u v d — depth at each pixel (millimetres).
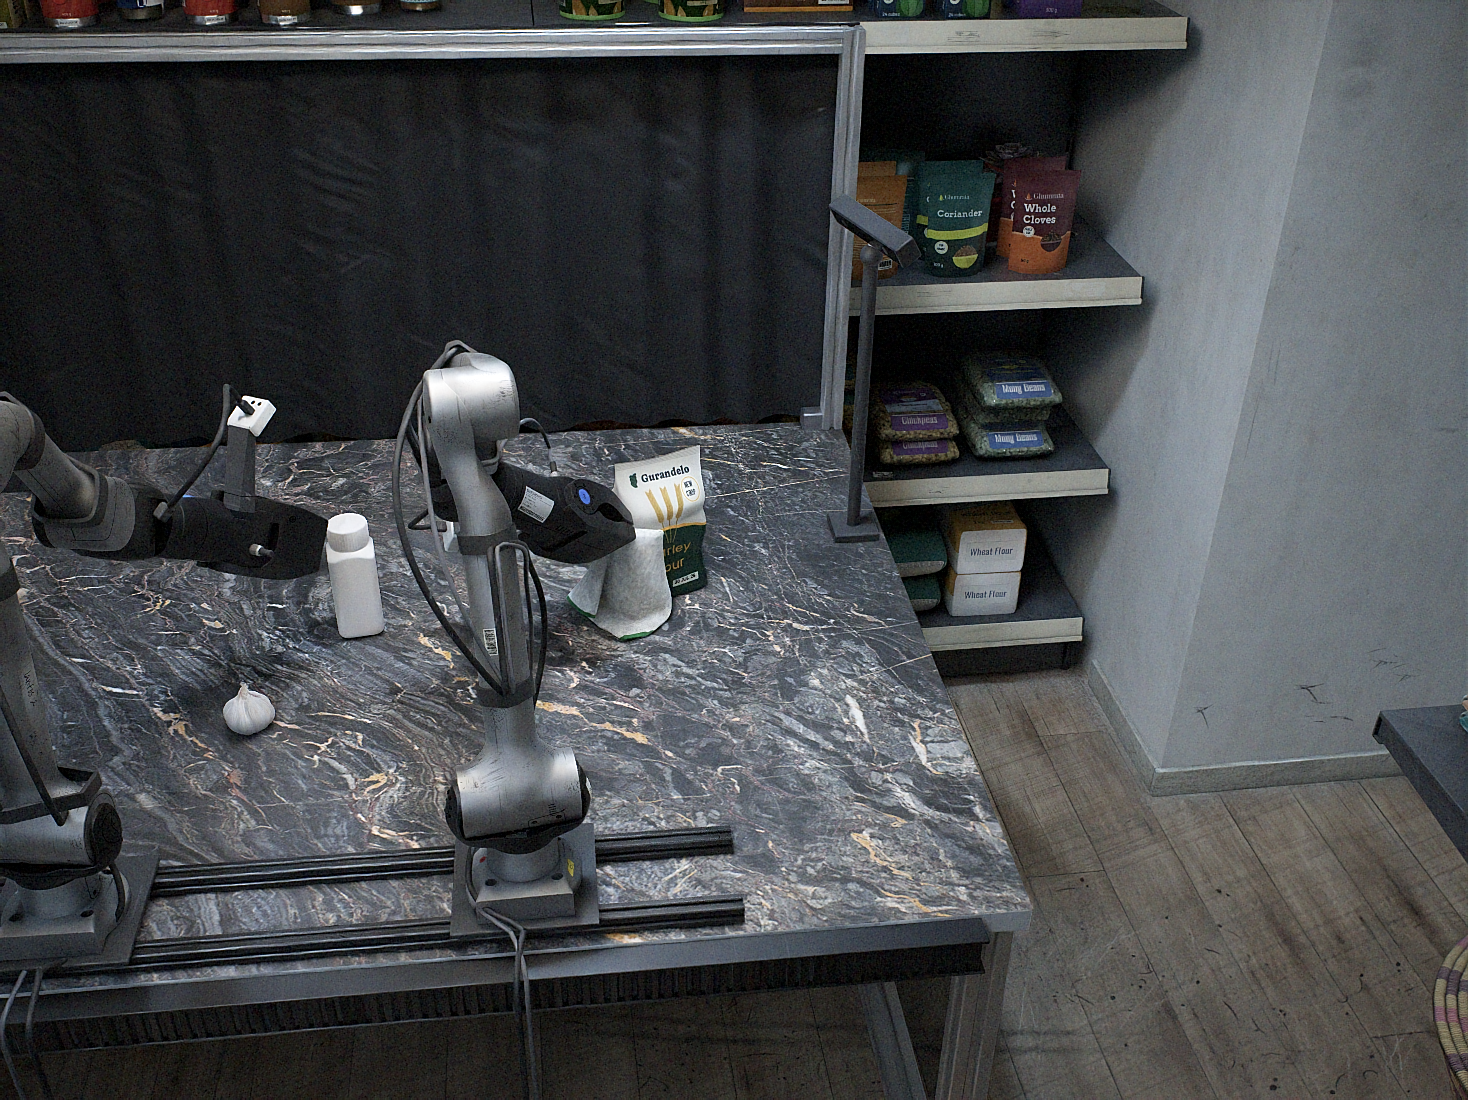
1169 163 2421
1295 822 2576
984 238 2433
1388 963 2303
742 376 2169
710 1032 2165
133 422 2117
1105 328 2736
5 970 1253
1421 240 2113
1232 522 2336
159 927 1332
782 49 1887
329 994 1273
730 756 1549
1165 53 2411
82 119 1869
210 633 1723
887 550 1907
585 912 1321
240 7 2168
